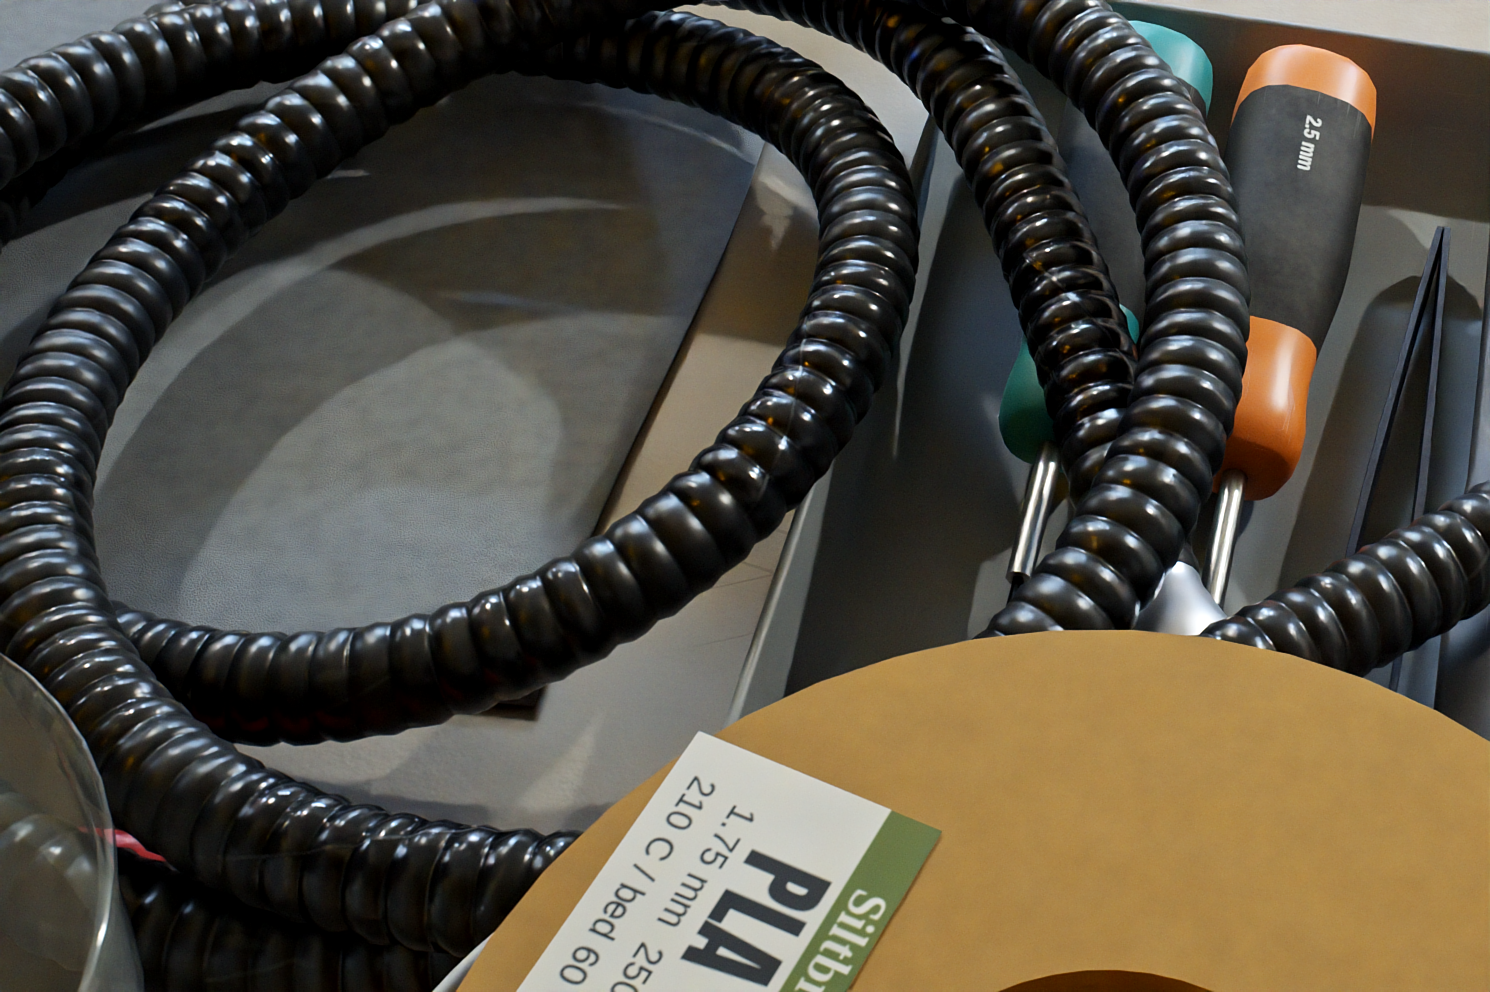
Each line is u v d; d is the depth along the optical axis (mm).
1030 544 451
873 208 468
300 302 493
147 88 498
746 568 461
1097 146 497
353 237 505
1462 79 535
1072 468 441
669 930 311
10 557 410
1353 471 482
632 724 437
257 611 446
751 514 429
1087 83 472
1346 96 512
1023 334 482
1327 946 316
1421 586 413
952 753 330
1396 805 330
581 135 528
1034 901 317
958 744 331
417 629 417
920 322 494
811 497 444
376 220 509
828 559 451
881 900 316
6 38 535
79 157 506
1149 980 313
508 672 416
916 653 340
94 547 422
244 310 491
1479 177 537
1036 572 408
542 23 506
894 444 476
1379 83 537
